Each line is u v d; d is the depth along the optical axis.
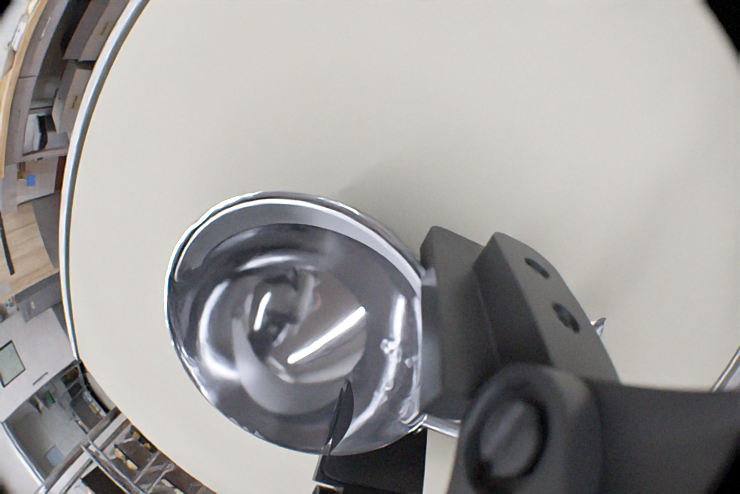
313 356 0.087
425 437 0.069
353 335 0.086
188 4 0.062
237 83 0.072
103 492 0.235
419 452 0.065
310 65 0.066
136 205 0.098
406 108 0.066
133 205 0.098
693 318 0.055
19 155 0.520
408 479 0.056
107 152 0.093
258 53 0.067
